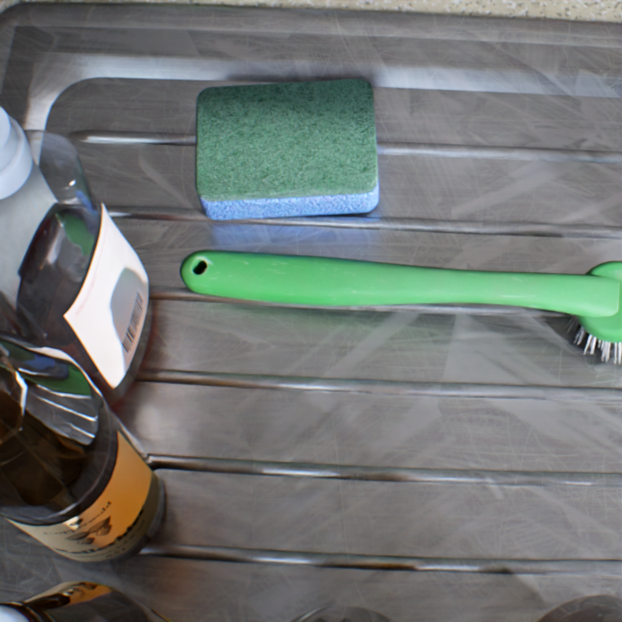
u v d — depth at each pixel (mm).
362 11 737
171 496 617
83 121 698
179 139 697
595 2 758
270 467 626
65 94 704
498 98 729
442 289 642
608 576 622
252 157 662
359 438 640
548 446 648
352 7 741
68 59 707
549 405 657
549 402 658
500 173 710
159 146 697
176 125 703
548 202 705
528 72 731
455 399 654
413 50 730
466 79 729
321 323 664
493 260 688
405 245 687
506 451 645
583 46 742
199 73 716
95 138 693
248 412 639
